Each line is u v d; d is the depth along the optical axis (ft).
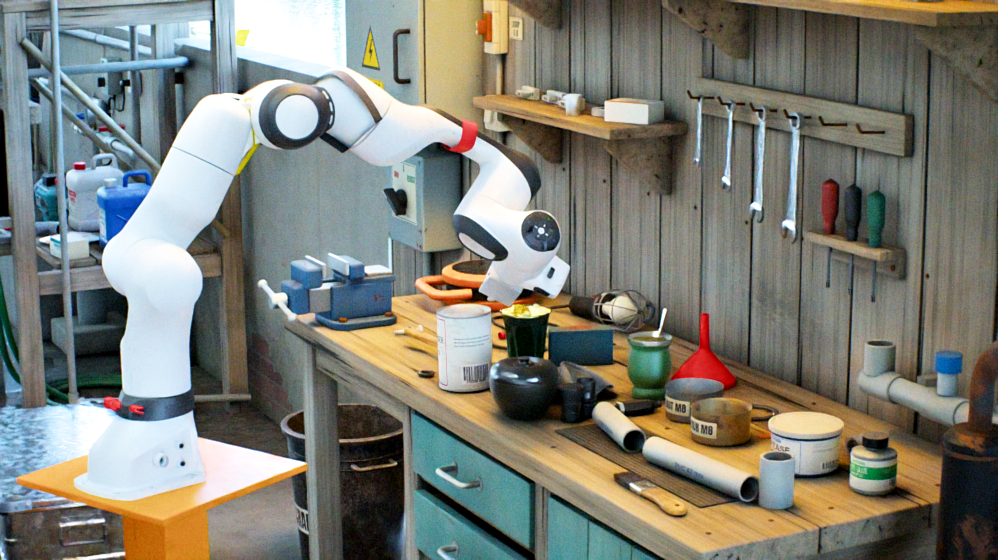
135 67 21.280
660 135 11.999
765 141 11.314
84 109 24.160
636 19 12.512
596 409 10.395
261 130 9.558
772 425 9.609
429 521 11.519
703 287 12.135
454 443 11.052
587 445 10.100
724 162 11.749
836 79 10.593
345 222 17.826
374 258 17.266
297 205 18.957
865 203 10.484
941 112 9.780
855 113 10.359
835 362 10.908
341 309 12.753
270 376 20.397
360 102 9.775
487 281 10.692
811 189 10.939
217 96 9.627
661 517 8.996
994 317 9.579
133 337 9.546
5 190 32.299
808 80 10.839
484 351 11.160
